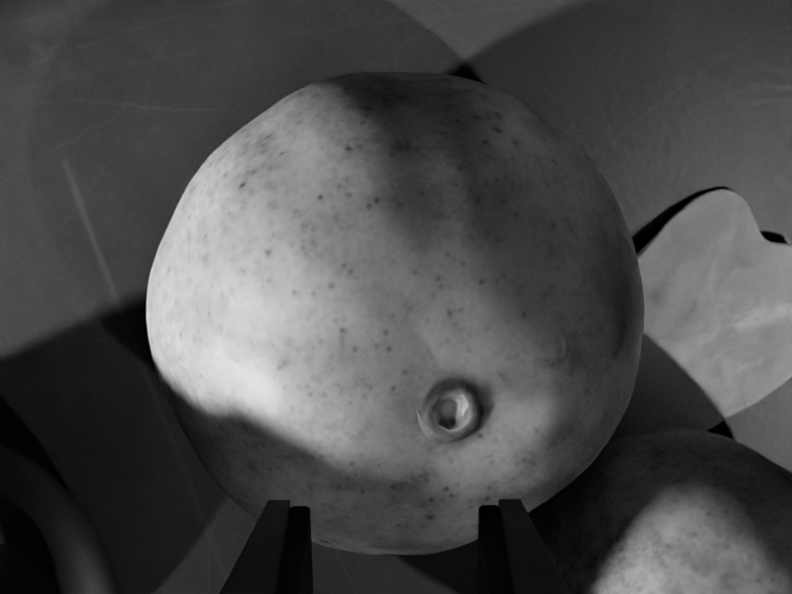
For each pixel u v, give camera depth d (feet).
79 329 0.748
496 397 0.552
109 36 0.688
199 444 0.609
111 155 0.712
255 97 0.706
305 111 0.573
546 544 0.658
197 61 0.697
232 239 0.551
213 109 0.707
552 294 0.552
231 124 0.711
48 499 0.671
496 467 0.566
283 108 0.589
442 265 0.535
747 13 0.705
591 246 0.570
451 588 0.829
